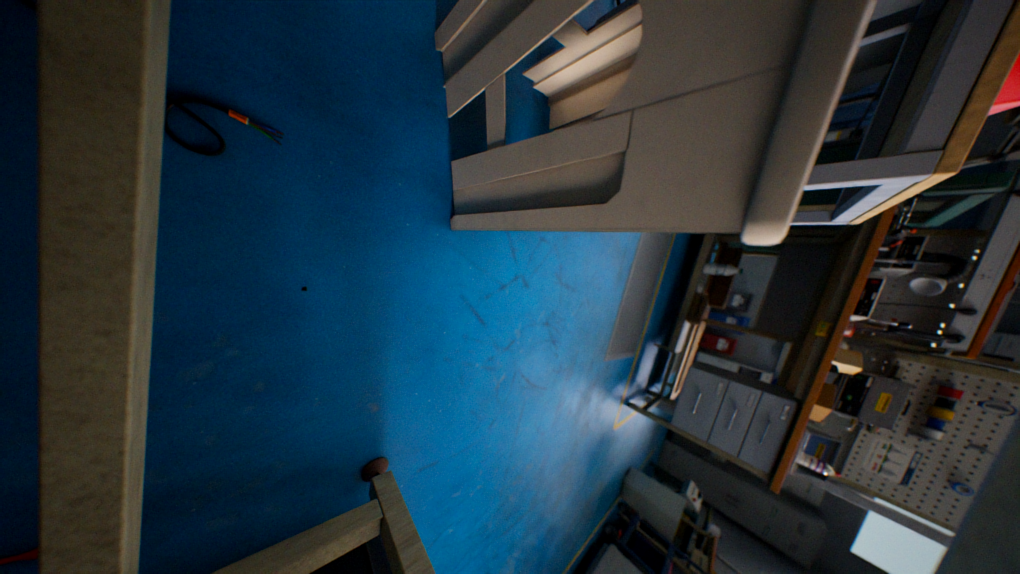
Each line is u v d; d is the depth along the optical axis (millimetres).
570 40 382
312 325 355
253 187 283
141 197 173
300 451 385
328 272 353
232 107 259
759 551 3363
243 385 320
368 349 419
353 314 389
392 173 378
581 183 254
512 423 789
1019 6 251
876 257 1176
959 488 1194
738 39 150
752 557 3244
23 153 195
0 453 219
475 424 663
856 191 547
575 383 1056
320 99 303
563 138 252
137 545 231
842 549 3200
